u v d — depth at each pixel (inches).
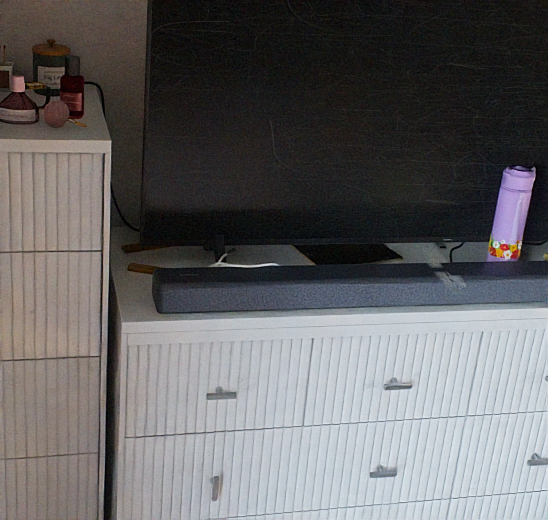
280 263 87.93
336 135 82.62
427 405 86.18
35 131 72.30
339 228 86.38
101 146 71.94
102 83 87.56
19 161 71.48
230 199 82.64
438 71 82.51
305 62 79.29
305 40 78.53
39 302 76.40
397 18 79.68
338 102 81.43
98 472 84.62
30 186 72.41
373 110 82.51
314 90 80.47
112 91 88.08
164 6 74.67
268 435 83.26
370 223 86.95
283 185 83.32
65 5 84.02
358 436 85.75
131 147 90.67
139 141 90.62
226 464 83.43
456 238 89.85
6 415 79.80
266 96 79.66
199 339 77.12
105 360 79.39
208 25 76.10
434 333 83.14
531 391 88.58
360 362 82.52
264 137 81.09
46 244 74.61
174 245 83.15
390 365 83.39
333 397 83.32
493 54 83.12
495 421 88.86
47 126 73.73
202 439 81.75
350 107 81.88
